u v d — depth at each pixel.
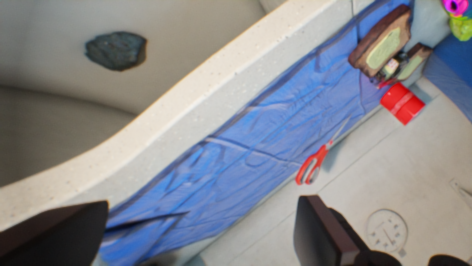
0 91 0.524
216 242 0.793
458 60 0.634
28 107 0.520
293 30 0.259
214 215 0.573
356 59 0.358
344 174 0.826
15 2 0.459
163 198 0.348
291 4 0.266
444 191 0.785
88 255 0.074
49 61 0.521
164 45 0.620
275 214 0.797
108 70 0.574
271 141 0.448
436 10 0.468
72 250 0.068
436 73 0.724
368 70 0.424
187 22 0.616
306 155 0.688
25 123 0.495
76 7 0.475
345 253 0.067
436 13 0.481
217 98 0.264
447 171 0.799
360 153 0.818
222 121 0.303
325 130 0.616
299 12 0.262
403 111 0.674
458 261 0.064
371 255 0.063
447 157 0.809
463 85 0.645
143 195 0.304
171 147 0.275
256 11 0.738
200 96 0.250
